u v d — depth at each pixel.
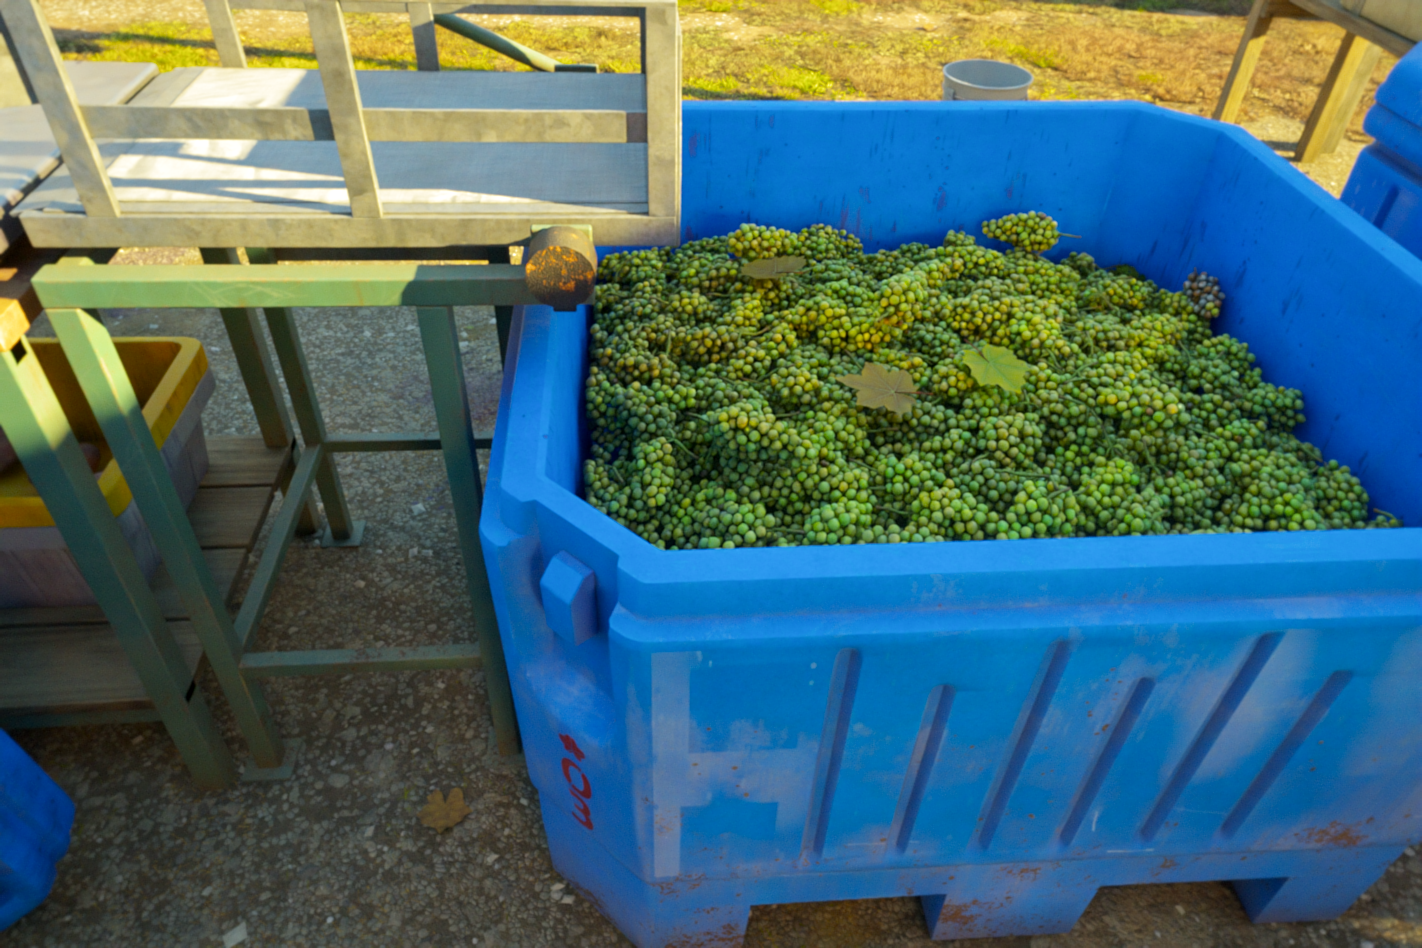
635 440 1.312
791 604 0.842
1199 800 1.072
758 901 1.168
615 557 0.846
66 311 0.966
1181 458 1.305
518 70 3.892
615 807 1.045
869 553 0.851
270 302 0.975
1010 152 1.770
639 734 0.917
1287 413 1.443
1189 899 1.353
